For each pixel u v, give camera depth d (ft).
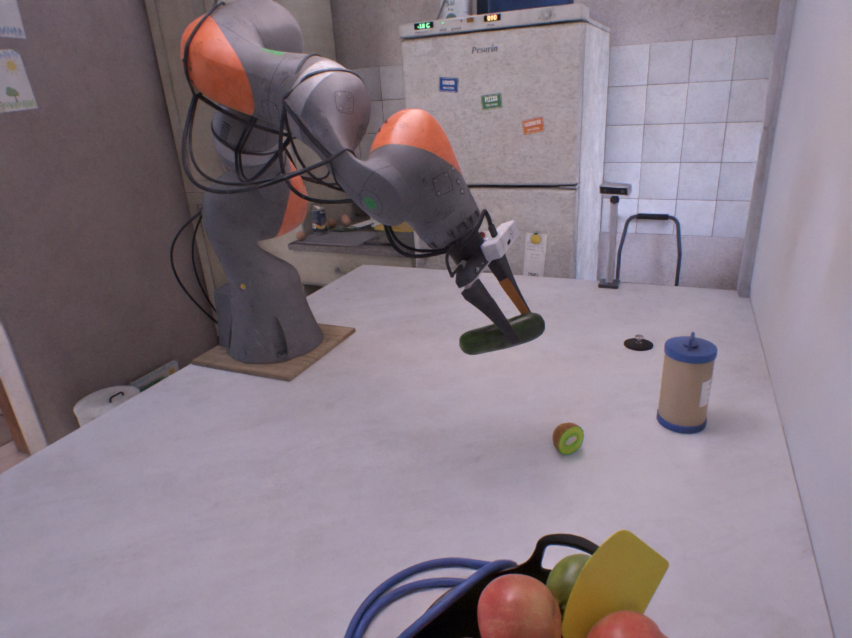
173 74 8.475
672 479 2.925
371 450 3.331
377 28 8.427
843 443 2.204
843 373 2.300
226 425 3.686
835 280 2.555
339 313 5.479
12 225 6.950
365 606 2.274
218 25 2.902
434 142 2.644
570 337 4.640
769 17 6.467
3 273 6.915
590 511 2.745
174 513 2.911
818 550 2.359
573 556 1.916
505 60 5.823
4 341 7.108
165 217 9.016
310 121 2.784
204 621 2.285
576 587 1.793
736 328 4.606
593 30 5.988
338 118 2.729
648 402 3.636
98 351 8.199
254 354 4.414
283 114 2.826
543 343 4.564
